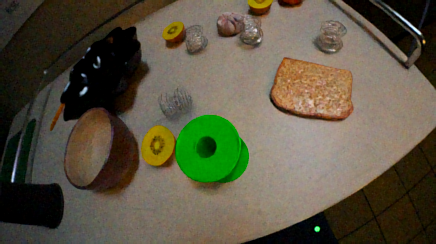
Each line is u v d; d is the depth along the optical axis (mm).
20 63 370
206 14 393
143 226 191
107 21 416
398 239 596
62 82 452
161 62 343
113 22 452
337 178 173
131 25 478
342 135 196
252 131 229
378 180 827
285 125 222
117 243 181
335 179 173
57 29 373
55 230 201
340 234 744
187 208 195
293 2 326
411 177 750
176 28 339
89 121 232
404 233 599
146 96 307
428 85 184
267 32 315
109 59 372
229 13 325
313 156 194
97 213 210
